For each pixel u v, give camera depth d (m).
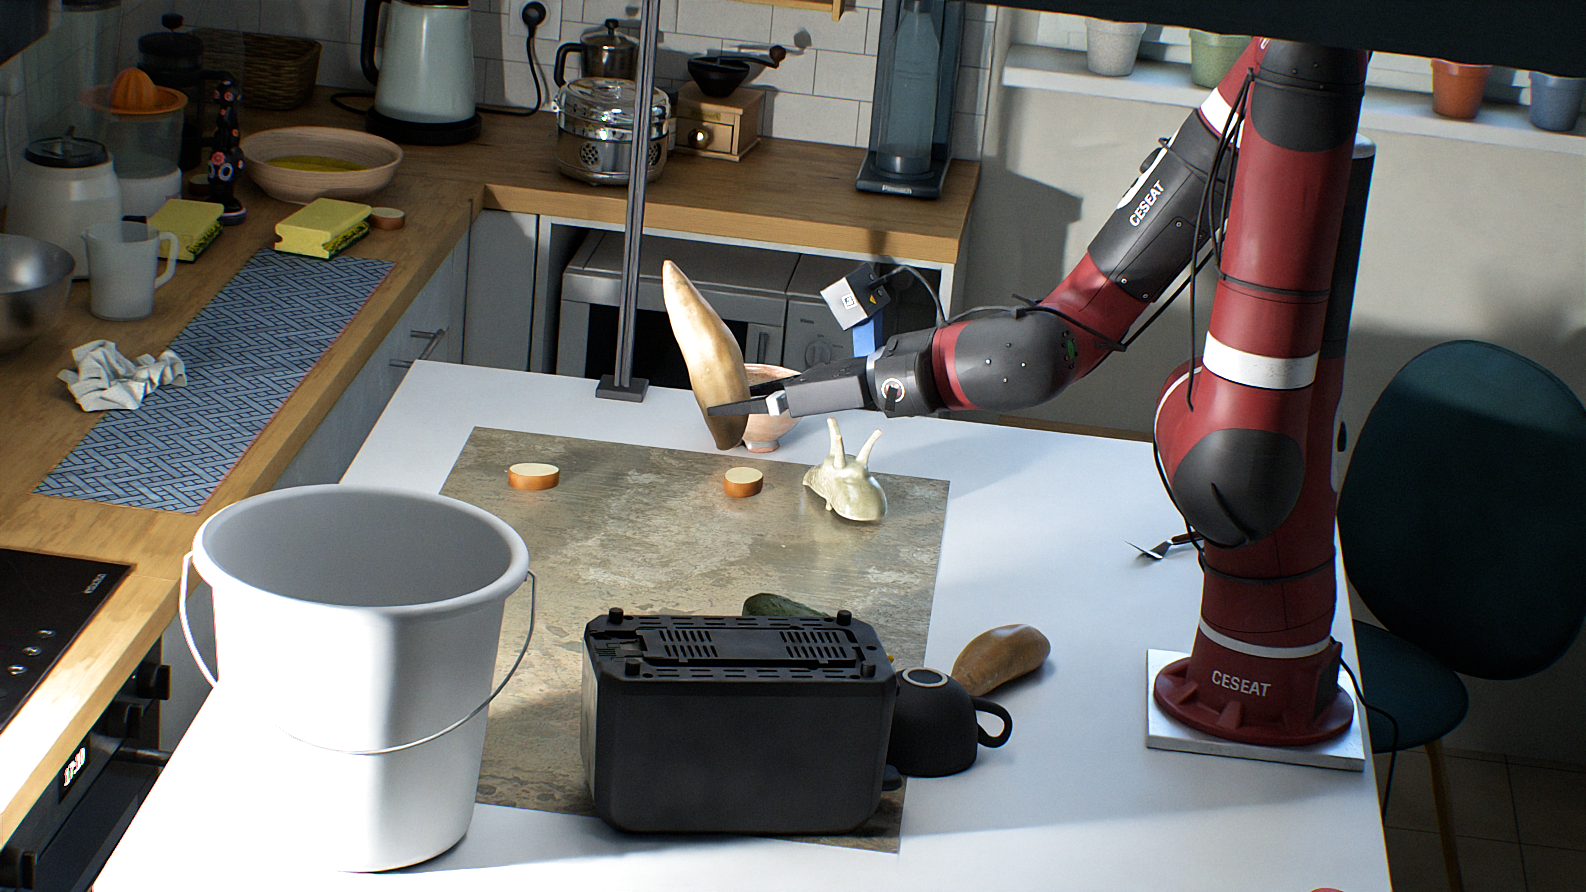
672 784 3.160
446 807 3.085
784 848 3.196
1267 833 3.312
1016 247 5.465
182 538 3.698
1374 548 4.933
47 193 4.434
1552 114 5.132
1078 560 3.936
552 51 5.439
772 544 3.898
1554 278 5.374
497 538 3.135
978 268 5.485
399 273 4.627
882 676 3.168
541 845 3.158
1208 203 3.321
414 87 5.209
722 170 5.237
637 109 4.193
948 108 5.283
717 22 5.391
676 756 3.148
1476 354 4.839
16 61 4.728
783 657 3.181
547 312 5.171
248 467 3.911
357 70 5.489
